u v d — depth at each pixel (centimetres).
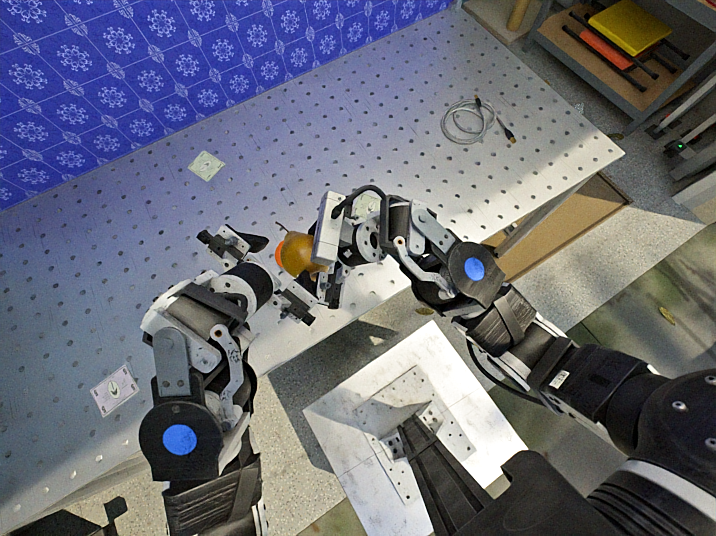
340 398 82.6
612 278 139.4
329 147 80.0
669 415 17.7
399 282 67.0
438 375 83.8
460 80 86.5
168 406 23.5
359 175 76.8
